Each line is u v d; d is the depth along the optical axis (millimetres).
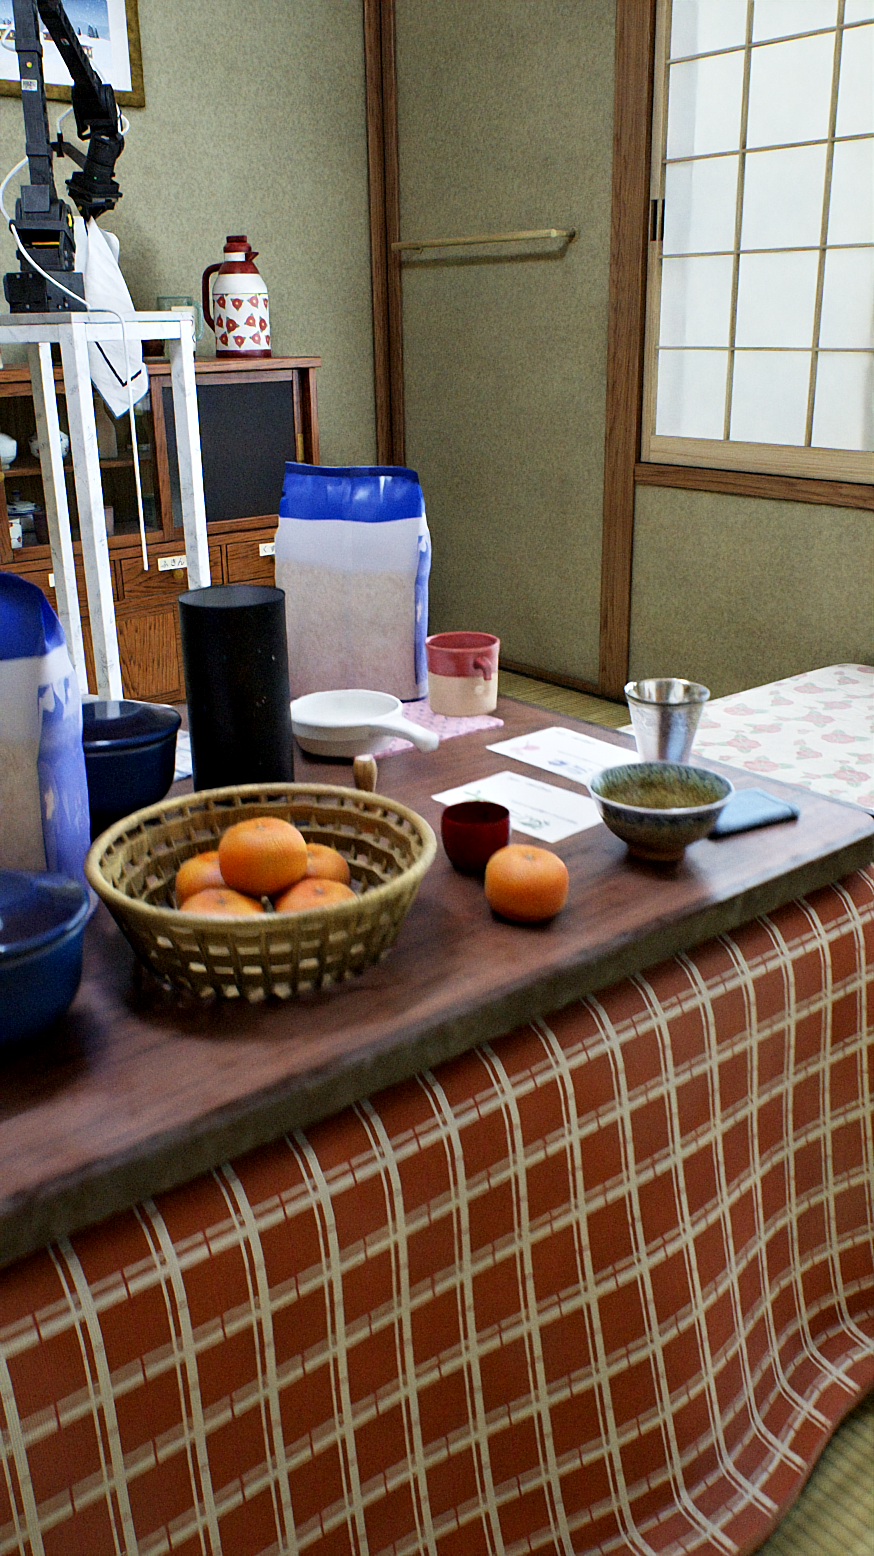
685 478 2909
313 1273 801
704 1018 1014
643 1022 974
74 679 948
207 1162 752
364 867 1027
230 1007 874
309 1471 836
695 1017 1008
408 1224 845
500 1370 921
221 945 849
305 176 3344
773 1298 1124
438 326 3463
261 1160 791
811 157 2528
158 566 2928
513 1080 898
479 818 1109
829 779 1983
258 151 3244
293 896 919
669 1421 1004
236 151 3207
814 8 2453
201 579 2388
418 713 1497
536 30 2965
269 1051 821
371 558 1479
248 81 3180
